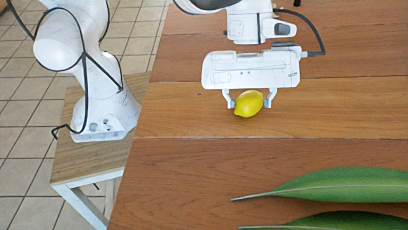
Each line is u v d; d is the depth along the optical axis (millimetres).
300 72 743
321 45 602
